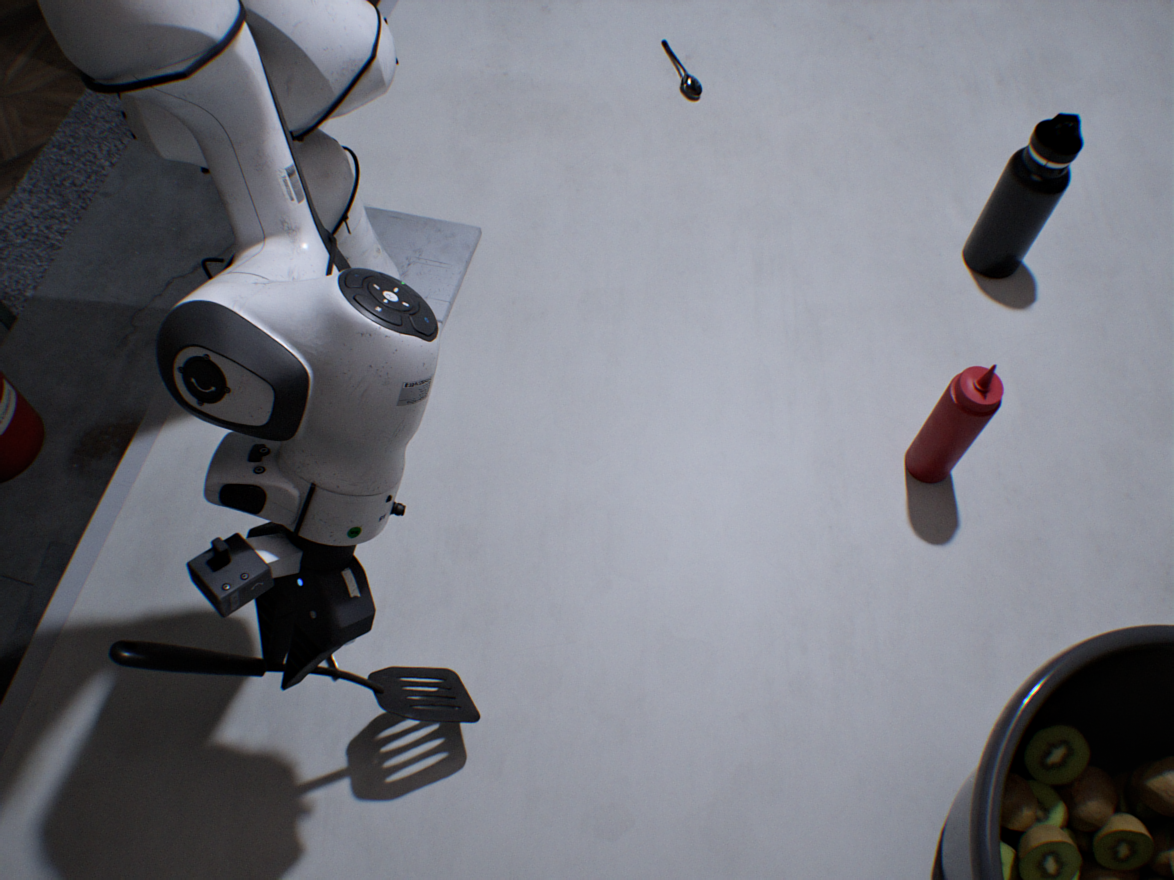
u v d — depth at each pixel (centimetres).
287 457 60.1
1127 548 95.1
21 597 171.6
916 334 108.2
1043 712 75.0
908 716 87.5
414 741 87.2
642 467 100.5
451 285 110.6
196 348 54.5
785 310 110.0
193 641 92.0
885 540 96.1
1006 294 110.9
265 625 72.7
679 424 102.9
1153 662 68.9
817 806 83.8
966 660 89.9
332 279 55.9
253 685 89.9
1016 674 89.1
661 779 85.3
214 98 55.1
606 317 109.9
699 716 88.0
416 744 87.1
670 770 85.7
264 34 73.0
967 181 119.7
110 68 48.4
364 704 88.9
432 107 127.2
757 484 99.4
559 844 82.7
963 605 92.6
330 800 84.7
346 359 54.9
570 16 136.2
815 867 81.3
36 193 221.5
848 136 123.6
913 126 124.6
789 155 122.0
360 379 55.4
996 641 90.8
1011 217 102.2
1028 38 133.8
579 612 93.0
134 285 206.7
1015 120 125.3
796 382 105.3
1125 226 116.1
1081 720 79.7
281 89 77.2
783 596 93.5
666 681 89.6
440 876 81.5
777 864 81.5
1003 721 64.1
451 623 92.7
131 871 81.5
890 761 85.6
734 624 92.2
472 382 105.9
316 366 55.6
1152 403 103.4
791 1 137.5
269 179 61.5
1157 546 95.1
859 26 134.7
